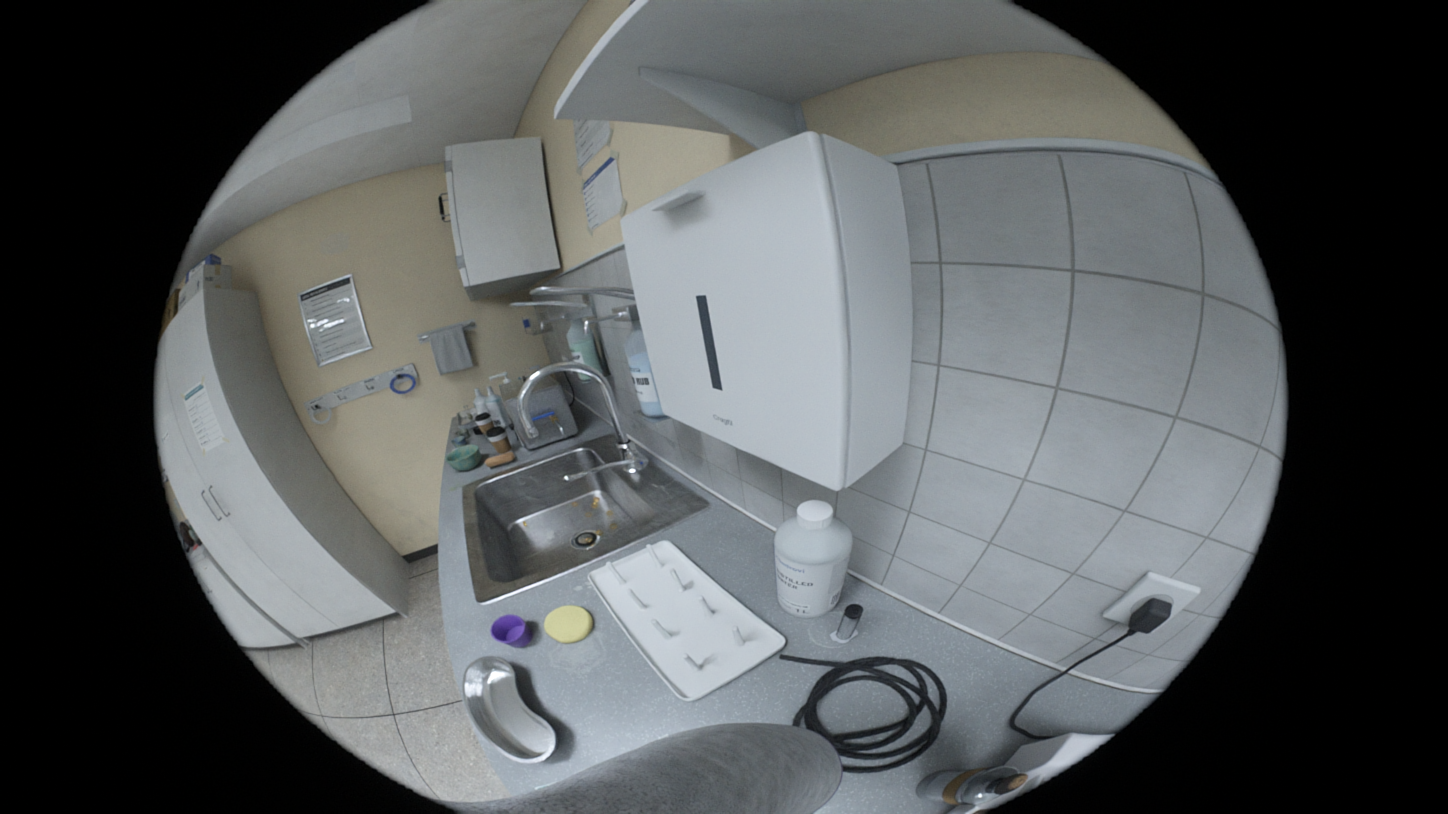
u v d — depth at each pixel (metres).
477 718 0.189
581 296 0.886
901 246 0.219
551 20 0.307
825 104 0.204
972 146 0.139
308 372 0.924
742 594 0.446
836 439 0.235
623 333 0.744
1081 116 0.068
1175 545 0.097
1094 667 0.133
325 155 0.429
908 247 0.227
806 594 0.350
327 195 0.685
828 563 0.317
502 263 0.827
